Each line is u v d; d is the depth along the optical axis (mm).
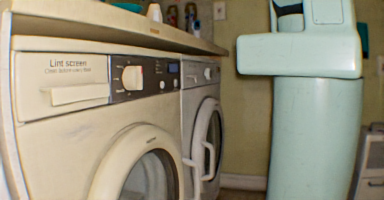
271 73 480
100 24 388
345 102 471
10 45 245
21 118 262
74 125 370
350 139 486
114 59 465
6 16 227
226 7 1445
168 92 745
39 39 286
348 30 358
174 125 777
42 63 294
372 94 1192
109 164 420
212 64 1193
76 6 323
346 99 470
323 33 390
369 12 1124
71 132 363
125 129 532
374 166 997
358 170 1072
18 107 258
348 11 354
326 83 476
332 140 485
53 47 314
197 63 968
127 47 509
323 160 496
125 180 446
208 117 989
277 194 590
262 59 483
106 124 454
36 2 247
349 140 485
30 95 277
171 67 729
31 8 241
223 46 1486
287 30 582
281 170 577
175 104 780
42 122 303
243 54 512
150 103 624
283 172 571
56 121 331
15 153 256
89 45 394
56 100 289
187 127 891
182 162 726
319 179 503
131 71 491
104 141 448
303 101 513
